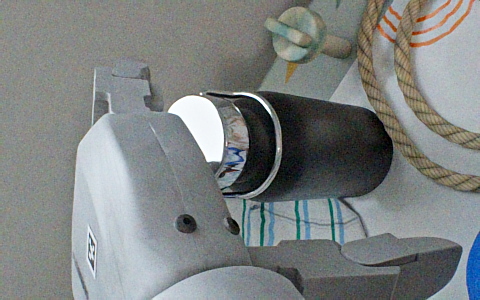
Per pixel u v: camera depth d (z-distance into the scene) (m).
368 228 0.461
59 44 0.506
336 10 0.486
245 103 0.367
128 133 0.184
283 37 0.417
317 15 0.423
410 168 0.440
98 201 0.173
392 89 0.451
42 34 0.489
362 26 0.457
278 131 0.340
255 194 0.350
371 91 0.449
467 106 0.413
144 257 0.153
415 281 0.205
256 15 0.636
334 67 0.486
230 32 0.628
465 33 0.416
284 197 0.374
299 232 0.495
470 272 0.373
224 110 0.323
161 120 0.197
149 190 0.164
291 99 0.373
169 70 0.609
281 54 0.433
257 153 0.344
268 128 0.352
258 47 0.673
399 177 0.445
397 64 0.437
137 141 0.181
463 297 0.412
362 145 0.412
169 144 0.183
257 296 0.136
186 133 0.194
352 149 0.401
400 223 0.444
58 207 0.643
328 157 0.378
